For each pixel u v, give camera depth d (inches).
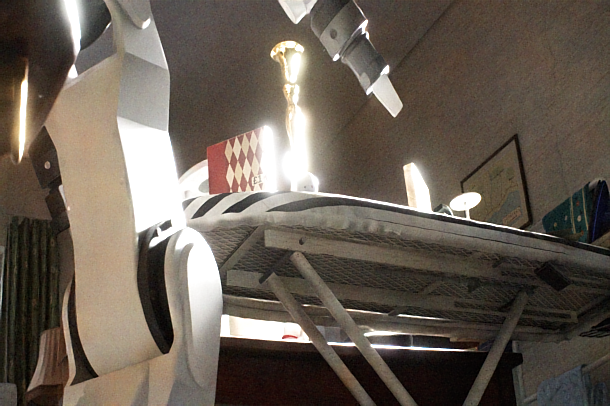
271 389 64.00
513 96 153.16
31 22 16.60
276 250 55.91
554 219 128.43
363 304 66.51
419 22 177.39
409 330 69.21
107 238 38.23
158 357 36.11
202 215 48.35
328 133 210.86
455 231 54.92
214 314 38.62
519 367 133.40
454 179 167.38
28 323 184.02
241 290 60.99
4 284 183.76
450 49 171.94
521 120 150.67
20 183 198.67
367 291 63.09
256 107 197.17
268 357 64.75
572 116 138.89
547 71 145.30
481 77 162.11
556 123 142.32
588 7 136.99
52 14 16.57
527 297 67.46
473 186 161.16
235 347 62.11
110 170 38.25
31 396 170.54
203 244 39.81
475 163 161.78
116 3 38.24
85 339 38.20
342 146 208.84
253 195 49.00
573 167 137.80
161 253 37.62
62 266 197.52
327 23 59.32
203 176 72.31
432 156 174.74
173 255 37.27
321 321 64.69
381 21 175.70
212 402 37.41
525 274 65.61
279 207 49.05
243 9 167.15
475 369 75.05
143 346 37.22
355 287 62.60
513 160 151.27
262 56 180.98
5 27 16.61
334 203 50.48
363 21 59.64
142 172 39.07
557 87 142.72
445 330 70.97
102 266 38.07
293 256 54.41
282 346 64.08
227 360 62.93
